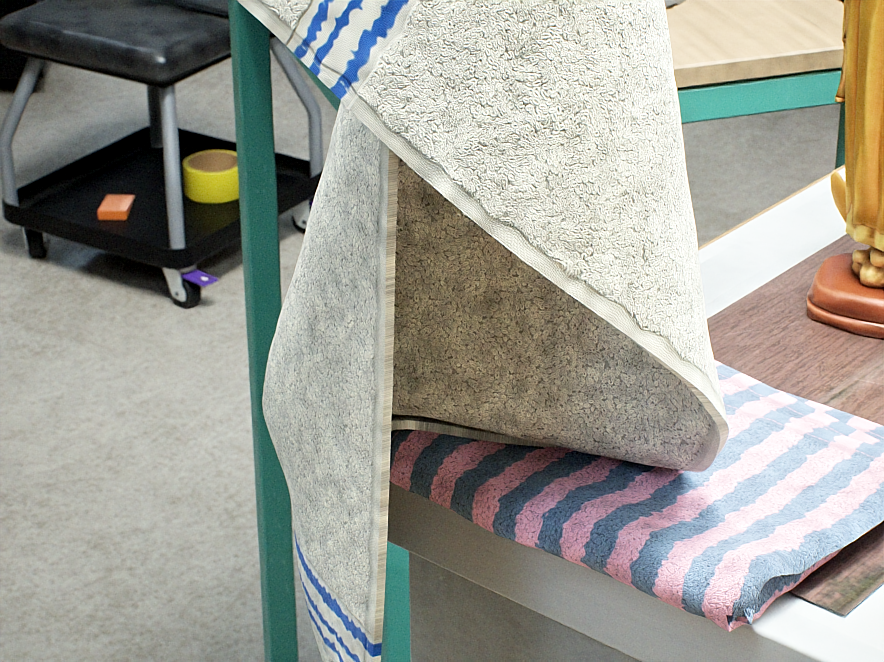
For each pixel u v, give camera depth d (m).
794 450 0.864
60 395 2.815
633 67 0.701
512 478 0.845
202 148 3.386
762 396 0.914
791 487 0.838
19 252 3.226
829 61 1.377
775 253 1.079
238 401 2.797
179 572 2.431
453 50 0.695
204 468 2.641
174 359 2.906
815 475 0.846
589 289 0.717
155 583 2.411
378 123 0.713
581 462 0.857
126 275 3.150
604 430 0.832
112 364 2.894
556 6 0.686
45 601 2.380
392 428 0.872
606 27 0.692
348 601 0.840
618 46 0.696
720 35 1.396
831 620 0.787
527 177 0.703
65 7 3.047
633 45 0.699
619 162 0.707
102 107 3.782
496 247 0.821
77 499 2.577
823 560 0.815
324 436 0.827
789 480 0.843
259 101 1.692
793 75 1.376
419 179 0.820
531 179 0.703
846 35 0.957
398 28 0.701
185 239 3.083
